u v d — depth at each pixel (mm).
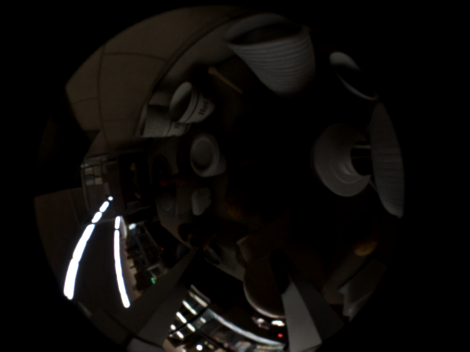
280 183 175
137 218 5279
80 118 131
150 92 252
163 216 676
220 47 110
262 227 138
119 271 2939
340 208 106
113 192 904
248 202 199
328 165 53
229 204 217
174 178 348
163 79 197
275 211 191
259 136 137
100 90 103
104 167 1155
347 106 54
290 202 169
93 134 279
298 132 133
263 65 53
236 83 171
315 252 90
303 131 127
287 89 77
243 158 161
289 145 150
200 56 138
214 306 972
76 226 1186
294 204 164
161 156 484
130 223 5188
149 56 95
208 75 207
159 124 222
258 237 135
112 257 3205
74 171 220
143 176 1193
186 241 313
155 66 141
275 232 131
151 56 98
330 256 116
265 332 442
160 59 121
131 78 143
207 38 78
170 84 231
